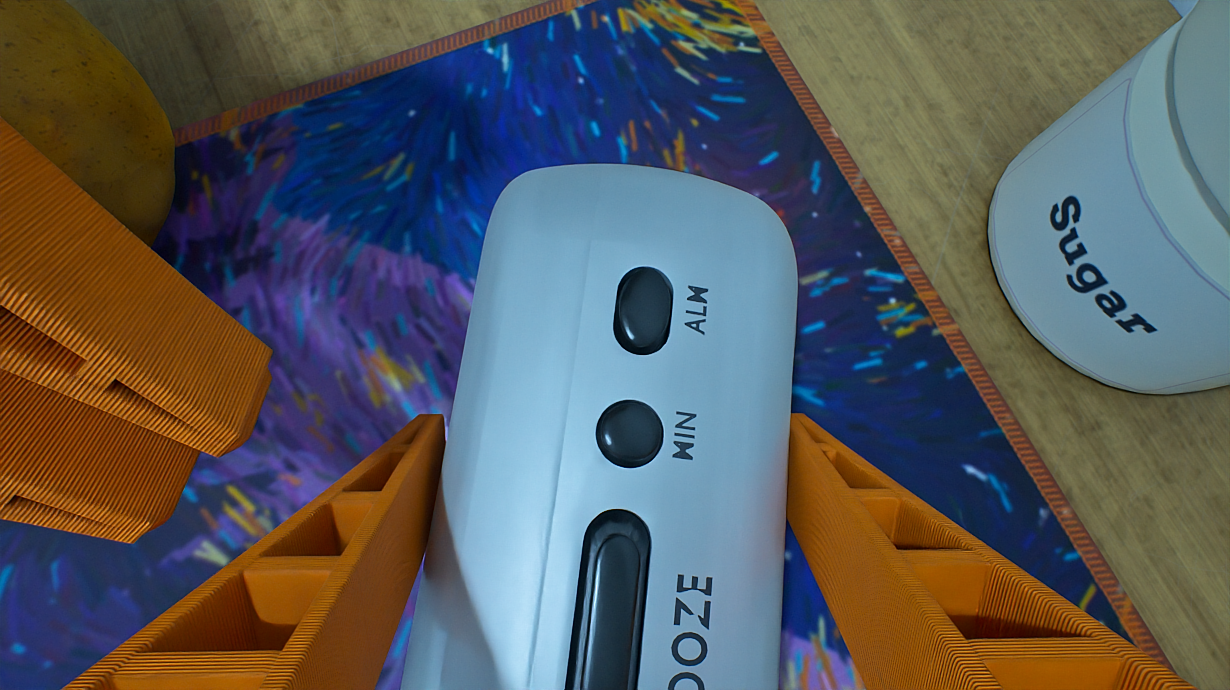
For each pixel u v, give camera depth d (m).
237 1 0.168
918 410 0.151
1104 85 0.139
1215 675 0.142
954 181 0.170
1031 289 0.151
